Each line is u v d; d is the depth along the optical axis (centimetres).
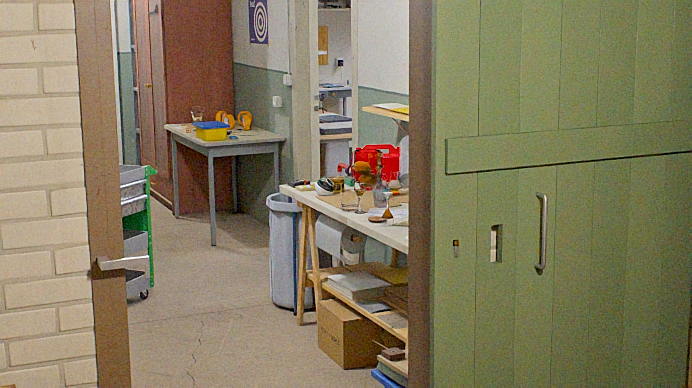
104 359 257.2
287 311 555.5
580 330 315.3
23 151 240.3
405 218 439.0
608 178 309.2
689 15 311.0
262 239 718.4
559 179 301.5
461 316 295.5
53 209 245.6
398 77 541.3
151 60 812.7
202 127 683.5
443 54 277.5
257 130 740.1
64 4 238.2
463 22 278.3
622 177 311.4
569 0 291.6
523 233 299.5
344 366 468.2
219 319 543.0
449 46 277.8
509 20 284.3
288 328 527.3
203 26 782.4
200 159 800.5
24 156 240.8
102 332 255.8
